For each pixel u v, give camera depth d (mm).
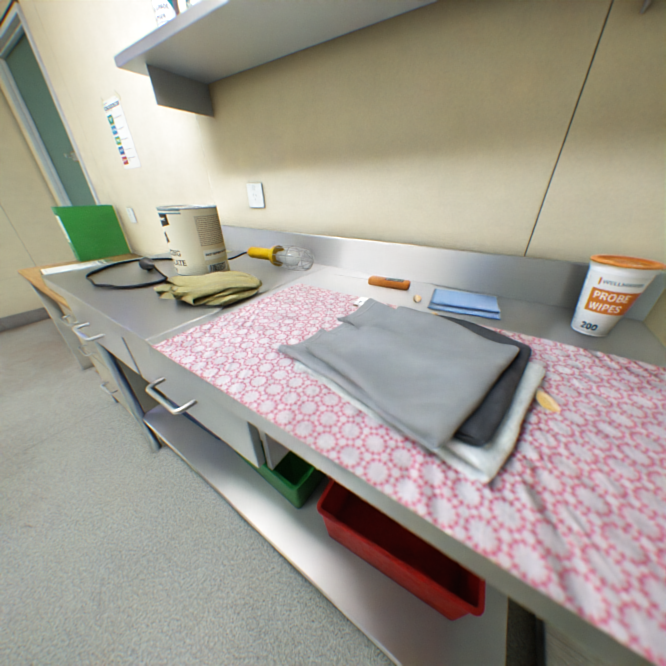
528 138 518
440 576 667
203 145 1035
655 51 403
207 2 531
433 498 221
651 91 419
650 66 410
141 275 811
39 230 2365
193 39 634
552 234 557
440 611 601
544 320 517
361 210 775
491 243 625
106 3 1017
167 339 460
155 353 455
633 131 444
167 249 1561
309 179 831
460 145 583
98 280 769
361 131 686
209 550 904
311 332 479
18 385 1681
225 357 409
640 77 419
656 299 487
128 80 1131
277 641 721
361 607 622
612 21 413
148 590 815
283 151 843
